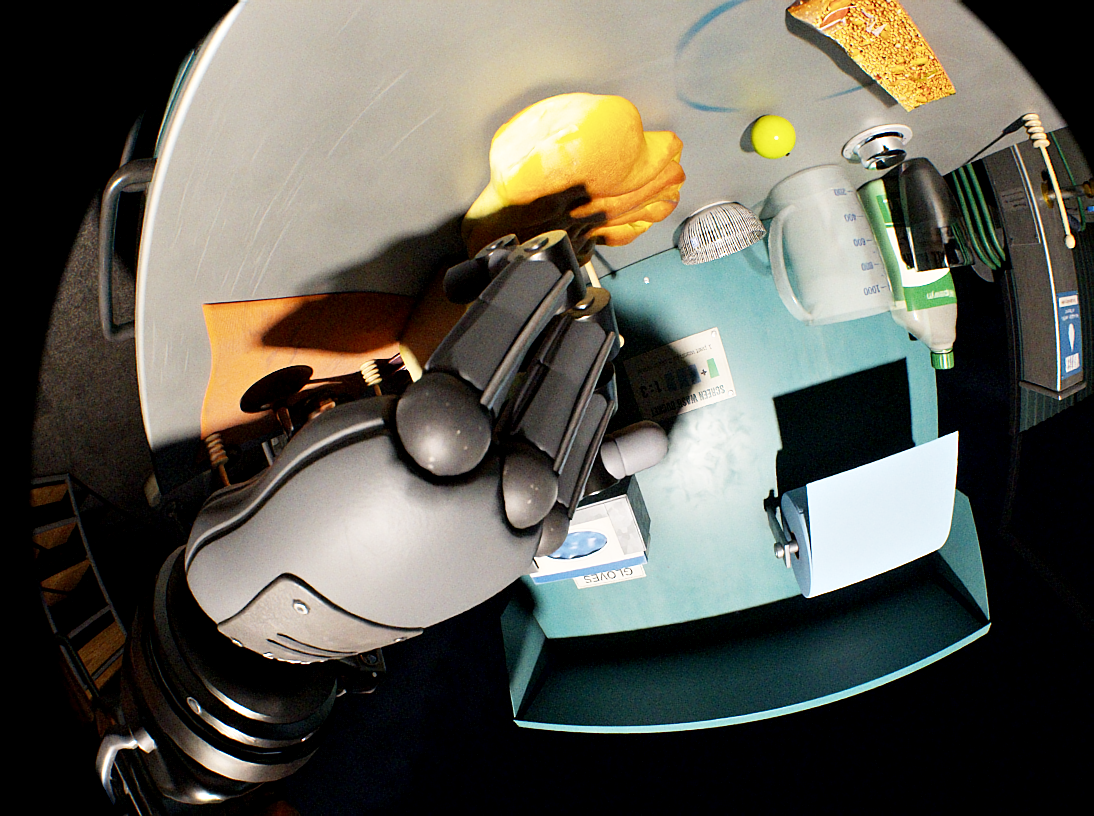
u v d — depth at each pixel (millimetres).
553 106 81
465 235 159
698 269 395
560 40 54
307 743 51
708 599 600
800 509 370
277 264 86
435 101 63
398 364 336
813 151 159
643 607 642
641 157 114
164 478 119
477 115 80
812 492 311
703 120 121
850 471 291
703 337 429
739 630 615
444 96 62
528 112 83
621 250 340
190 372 83
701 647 645
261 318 107
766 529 519
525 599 710
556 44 55
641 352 460
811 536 330
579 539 526
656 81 85
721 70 78
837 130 122
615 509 471
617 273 422
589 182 111
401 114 60
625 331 453
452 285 71
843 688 373
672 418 487
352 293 156
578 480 73
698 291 407
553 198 115
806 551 356
